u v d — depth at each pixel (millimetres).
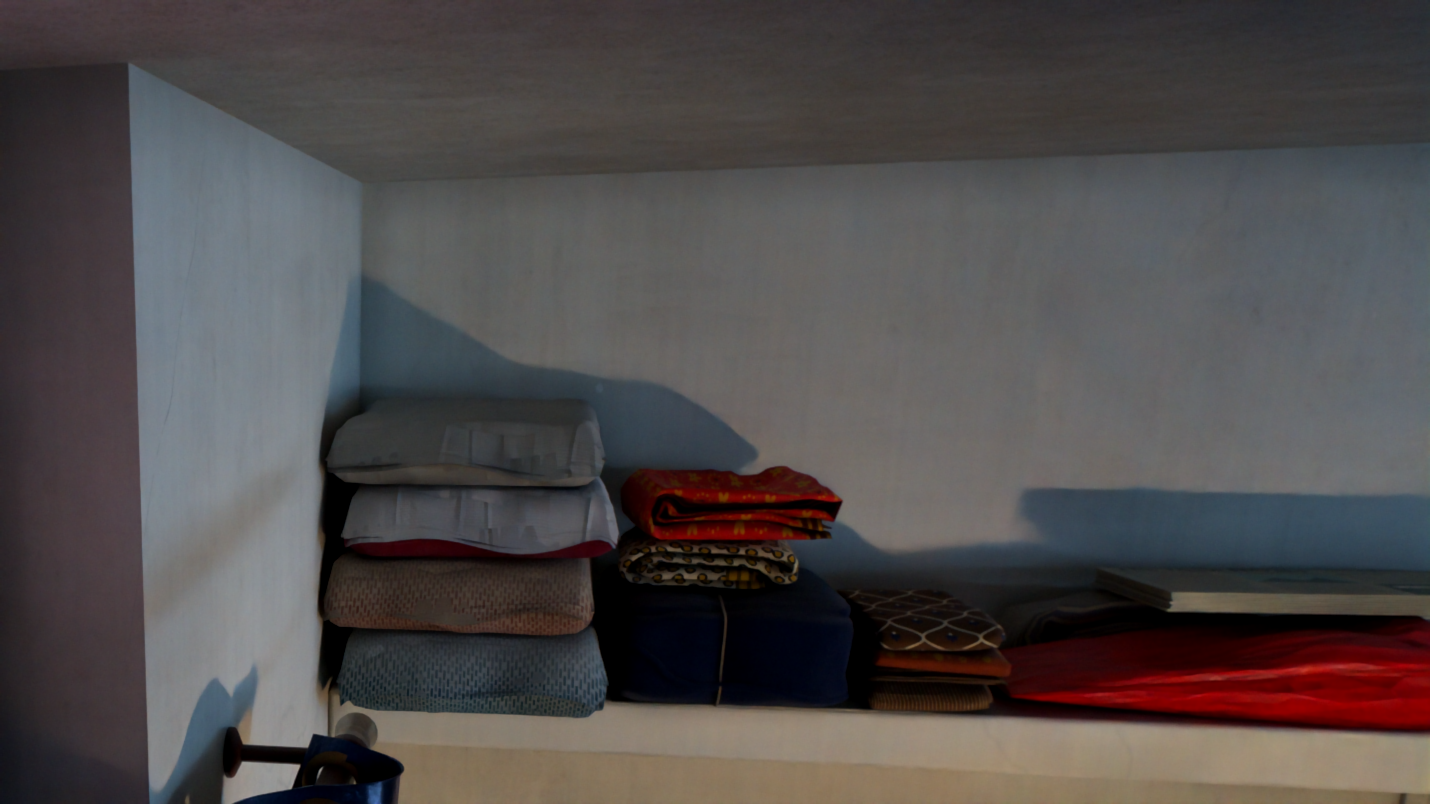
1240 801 1928
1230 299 1774
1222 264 1766
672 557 1748
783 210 1859
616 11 737
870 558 1950
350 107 1116
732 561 1728
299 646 1617
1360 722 1604
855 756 1735
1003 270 1821
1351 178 1713
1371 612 1632
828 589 1739
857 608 1821
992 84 1063
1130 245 1782
